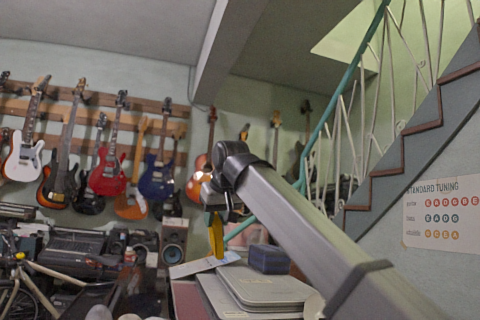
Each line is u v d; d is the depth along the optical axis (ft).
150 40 8.582
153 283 4.543
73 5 6.901
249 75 10.479
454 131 3.364
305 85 10.819
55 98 8.579
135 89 9.487
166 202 8.777
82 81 8.092
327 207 9.773
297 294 3.594
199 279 4.487
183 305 3.555
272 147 10.548
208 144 9.231
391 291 0.944
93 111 8.963
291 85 10.960
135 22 7.659
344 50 8.825
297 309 3.336
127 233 8.239
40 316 6.870
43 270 5.846
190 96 9.971
